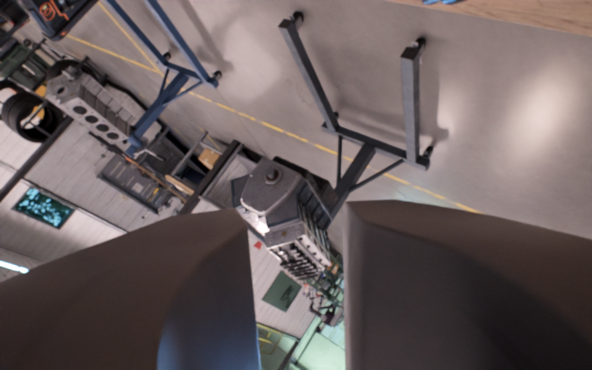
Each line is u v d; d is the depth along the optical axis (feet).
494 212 9.085
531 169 6.911
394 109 7.795
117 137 10.353
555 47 4.648
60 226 38.746
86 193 23.660
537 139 6.171
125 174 25.089
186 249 0.164
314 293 31.578
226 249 0.171
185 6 9.160
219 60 10.719
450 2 1.078
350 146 10.600
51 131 20.854
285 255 6.044
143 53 14.107
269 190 6.012
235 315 0.183
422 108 7.225
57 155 21.450
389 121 8.302
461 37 5.320
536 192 7.425
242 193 6.164
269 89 10.456
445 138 7.634
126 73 18.239
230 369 0.178
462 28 5.183
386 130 8.708
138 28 11.177
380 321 0.201
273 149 15.054
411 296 0.174
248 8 7.708
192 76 11.549
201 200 16.693
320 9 6.498
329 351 54.373
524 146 6.493
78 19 1.833
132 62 15.992
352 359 0.275
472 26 5.067
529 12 1.185
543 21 1.183
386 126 8.556
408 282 0.174
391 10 5.626
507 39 4.932
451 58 5.752
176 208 29.893
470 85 6.003
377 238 0.191
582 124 5.401
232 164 17.389
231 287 0.178
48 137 20.252
